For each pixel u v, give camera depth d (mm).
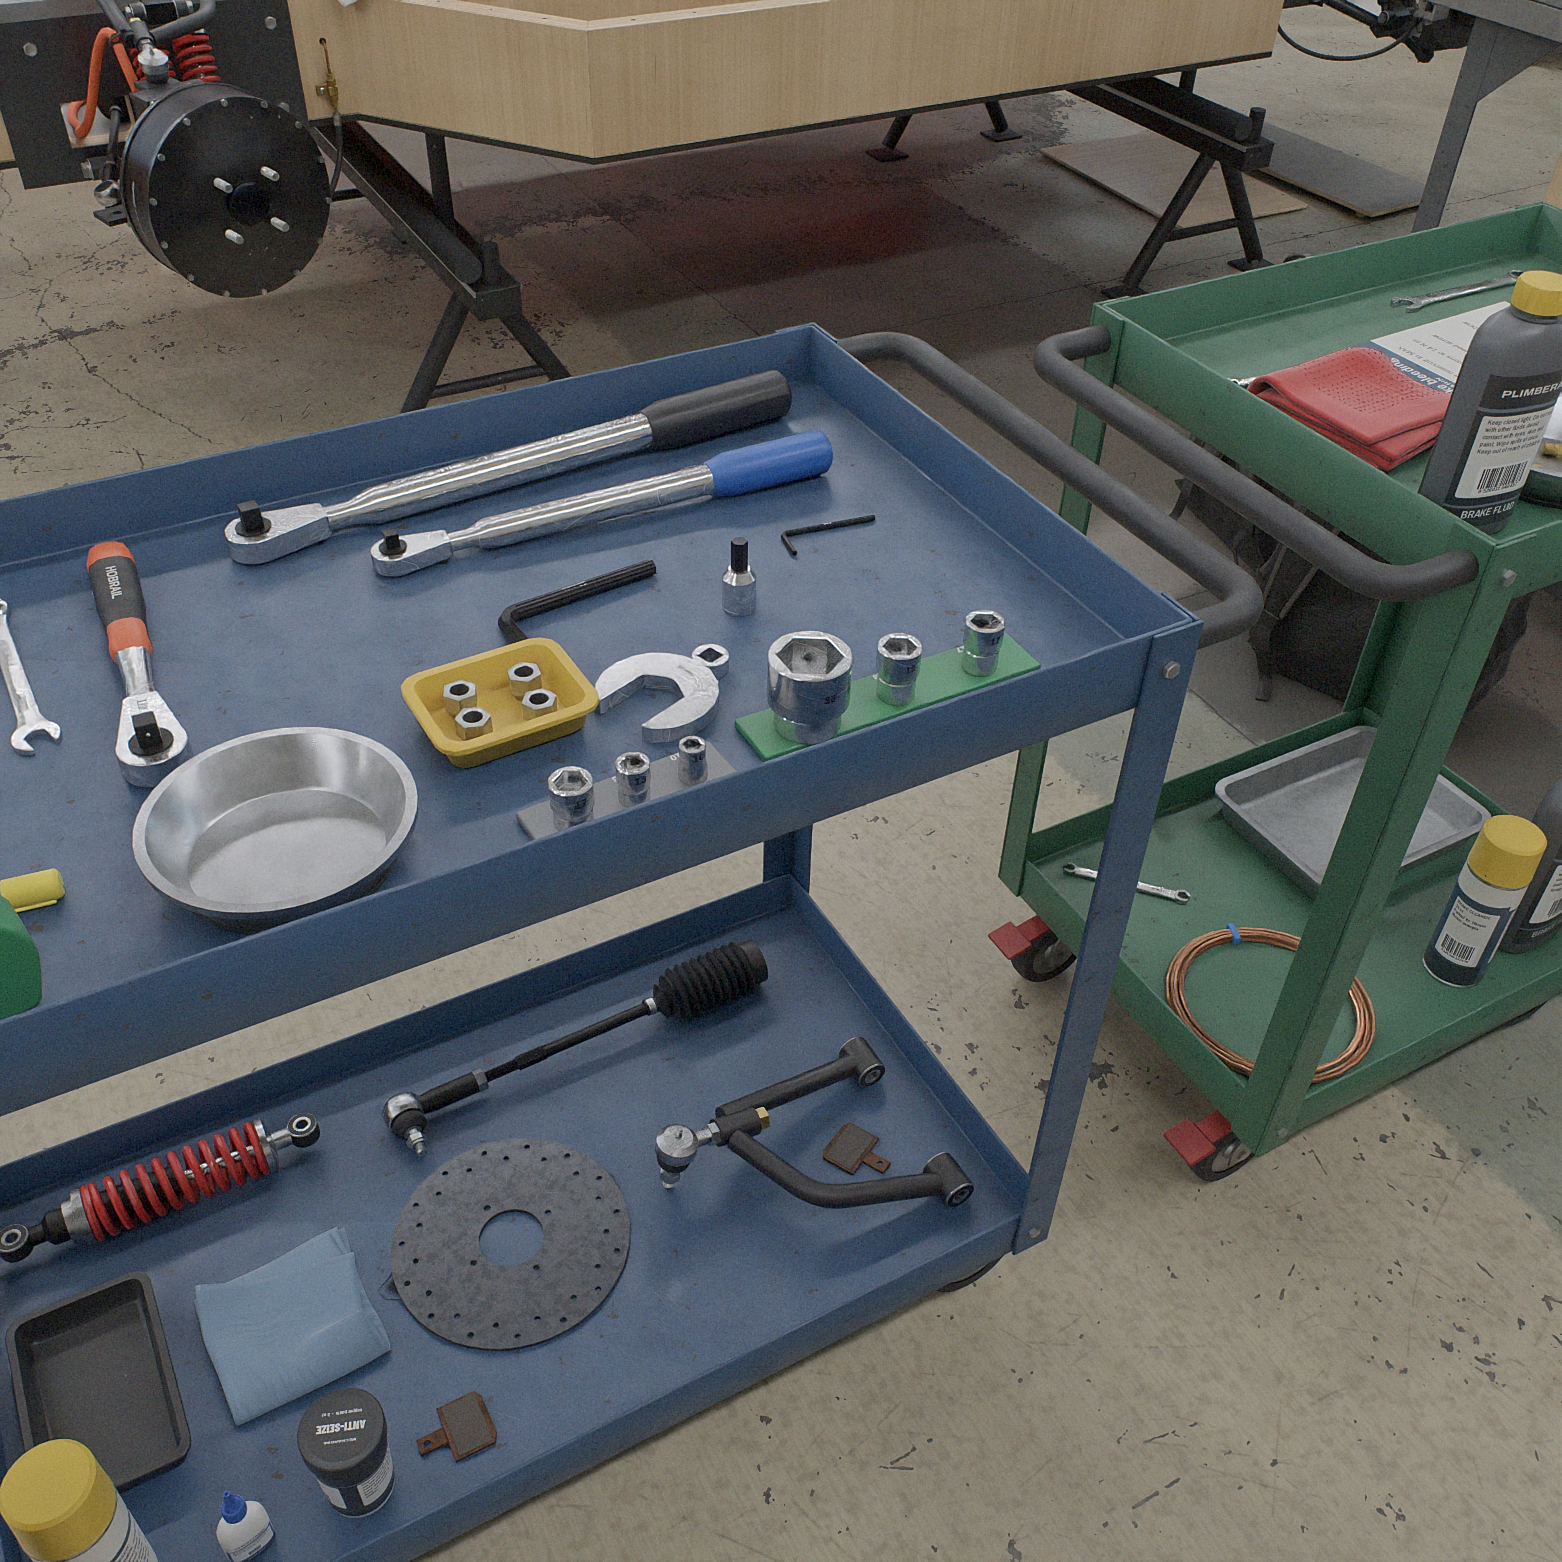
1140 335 1283
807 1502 1354
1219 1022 1608
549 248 3532
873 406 1217
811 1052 1565
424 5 2305
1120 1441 1403
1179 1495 1366
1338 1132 1673
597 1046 1565
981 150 4119
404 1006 1781
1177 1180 1621
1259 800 1876
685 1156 1388
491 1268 1365
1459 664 1094
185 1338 1312
